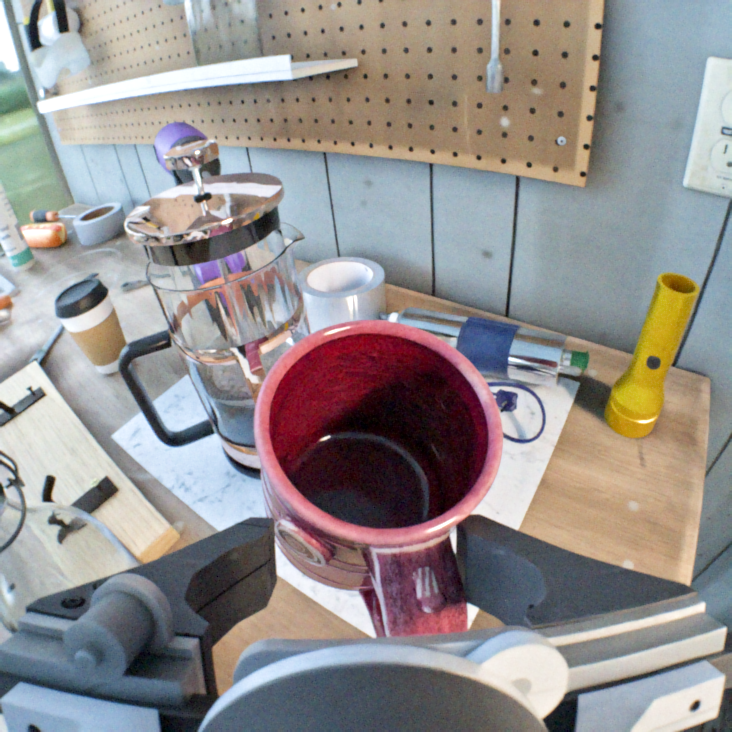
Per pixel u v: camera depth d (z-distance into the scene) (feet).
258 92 1.655
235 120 1.809
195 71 1.332
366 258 1.975
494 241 1.589
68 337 1.765
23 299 2.094
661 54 0.975
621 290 1.423
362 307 1.618
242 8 1.454
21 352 1.689
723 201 1.091
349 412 0.795
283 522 0.480
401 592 0.415
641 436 1.207
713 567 1.869
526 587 0.359
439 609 0.394
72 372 1.565
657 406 1.142
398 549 0.430
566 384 1.399
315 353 0.586
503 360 1.307
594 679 0.215
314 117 1.590
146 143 2.273
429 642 0.190
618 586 0.296
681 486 1.061
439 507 0.749
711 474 1.599
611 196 1.272
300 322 1.010
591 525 1.007
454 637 0.194
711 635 0.225
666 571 0.881
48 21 1.858
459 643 0.189
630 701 0.194
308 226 2.057
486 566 0.418
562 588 0.305
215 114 1.853
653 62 0.997
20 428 1.236
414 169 1.593
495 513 1.053
